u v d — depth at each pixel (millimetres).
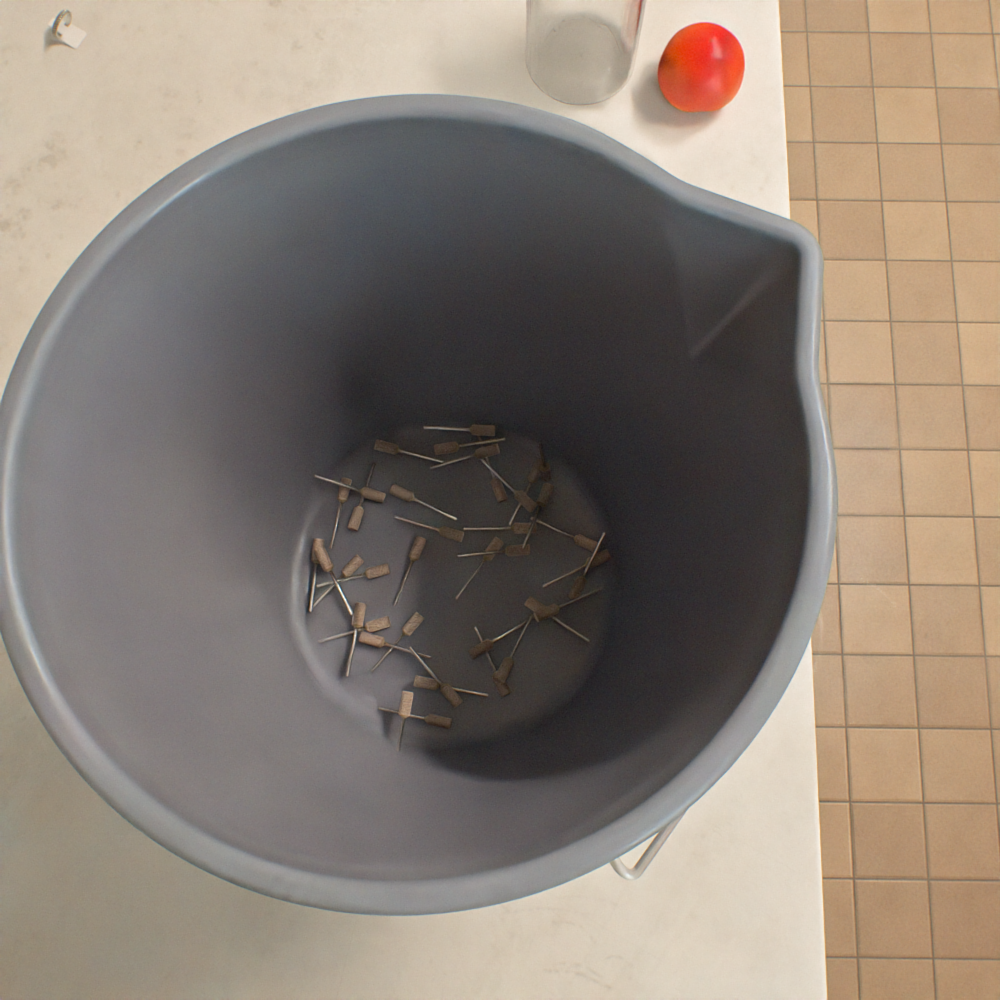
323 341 557
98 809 625
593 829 362
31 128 728
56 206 714
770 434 414
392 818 459
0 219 713
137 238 413
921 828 1433
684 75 683
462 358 603
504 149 429
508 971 601
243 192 431
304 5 746
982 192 1643
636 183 414
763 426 420
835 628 1496
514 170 440
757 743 627
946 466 1546
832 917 1410
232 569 582
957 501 1534
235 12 746
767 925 605
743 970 599
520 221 472
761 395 417
